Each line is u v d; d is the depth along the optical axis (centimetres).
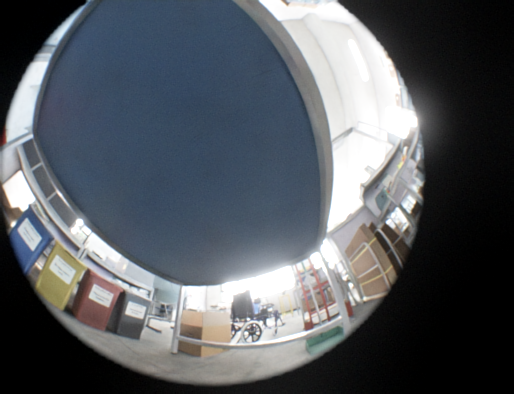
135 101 25.7
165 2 10.2
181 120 28.5
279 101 25.0
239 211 41.5
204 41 18.7
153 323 119.3
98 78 20.7
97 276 52.3
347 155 258.3
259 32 16.3
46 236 29.0
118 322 34.6
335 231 106.2
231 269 68.0
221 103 26.4
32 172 40.1
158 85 24.1
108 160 33.8
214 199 39.2
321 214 41.4
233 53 20.2
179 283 88.5
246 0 8.7
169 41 18.3
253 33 16.7
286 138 29.3
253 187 36.8
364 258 36.4
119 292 59.7
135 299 66.2
